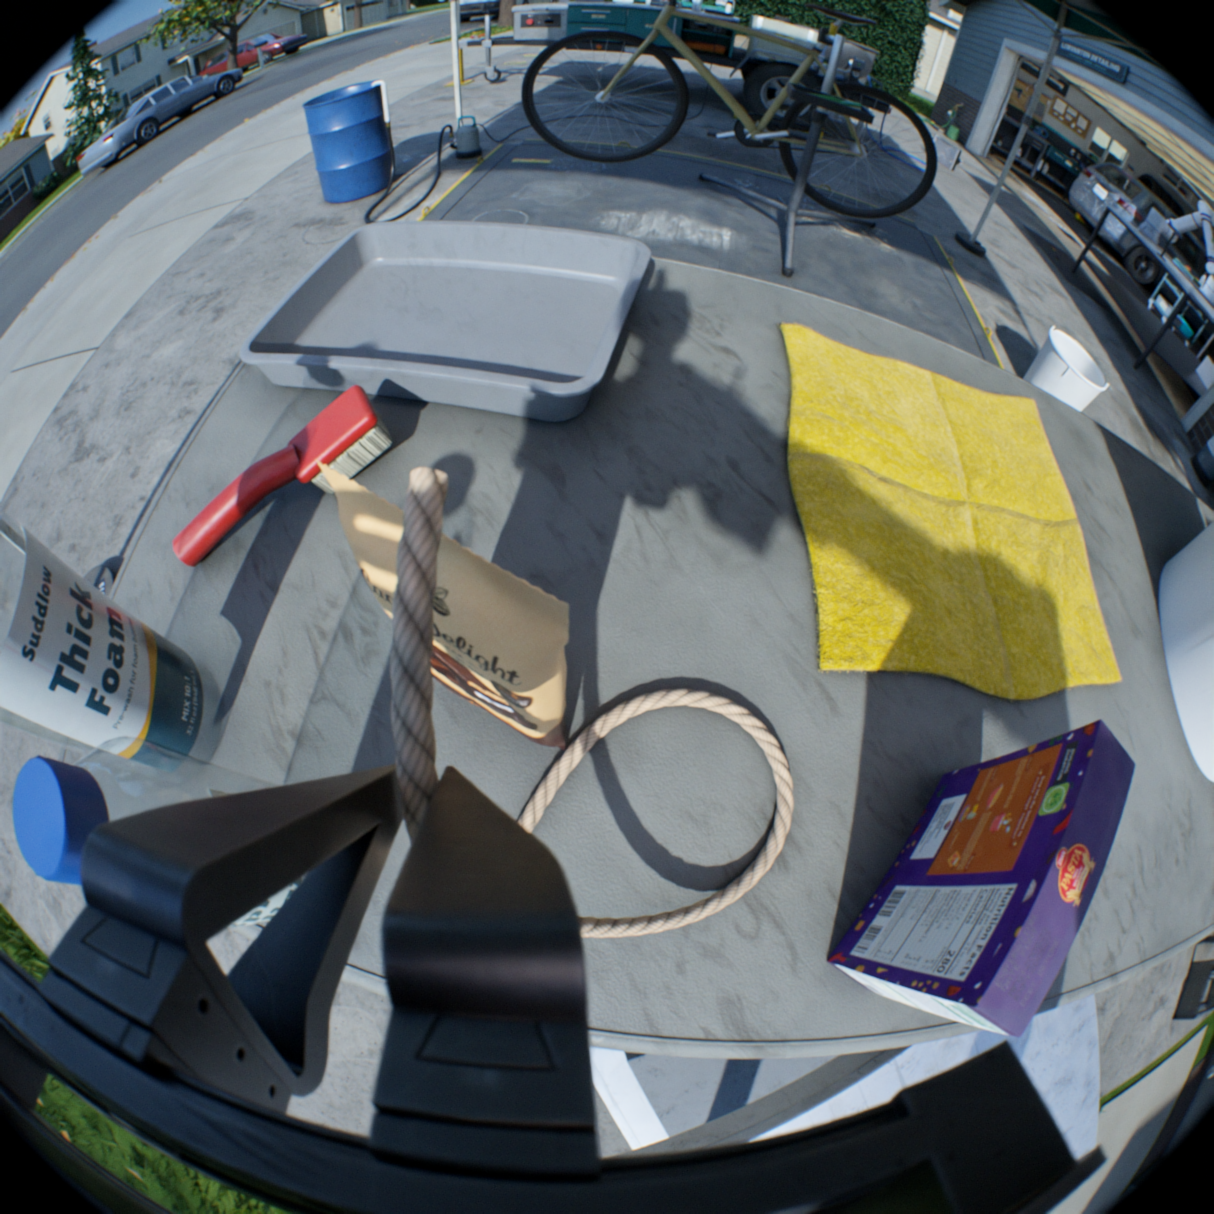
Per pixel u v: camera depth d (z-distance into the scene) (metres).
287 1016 0.060
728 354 0.401
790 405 0.382
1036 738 0.289
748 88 2.417
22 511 1.151
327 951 0.072
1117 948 0.219
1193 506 0.425
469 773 0.269
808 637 0.308
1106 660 0.311
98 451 1.254
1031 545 0.346
